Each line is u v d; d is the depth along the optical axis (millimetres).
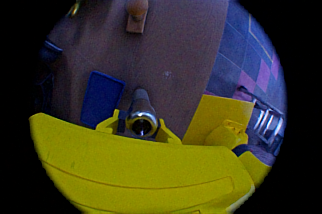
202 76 226
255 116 1647
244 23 1029
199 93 238
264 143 2080
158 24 179
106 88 194
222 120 361
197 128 352
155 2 160
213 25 190
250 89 1410
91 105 199
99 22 158
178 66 213
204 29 192
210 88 1288
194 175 65
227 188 60
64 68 174
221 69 1227
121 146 69
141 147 74
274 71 1411
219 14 180
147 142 81
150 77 212
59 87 183
